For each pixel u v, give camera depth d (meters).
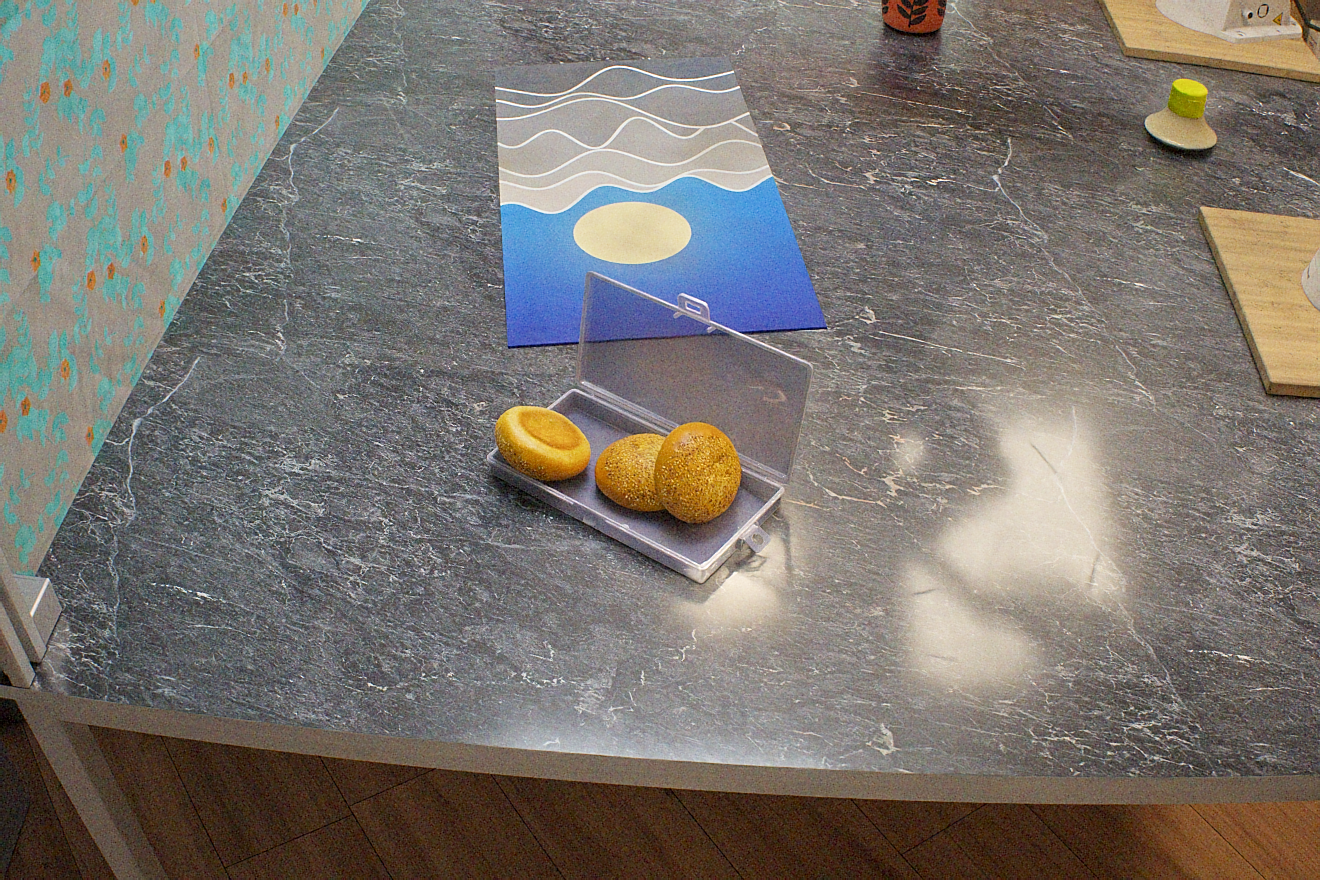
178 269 1.257
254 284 1.292
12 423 0.956
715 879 1.738
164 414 1.147
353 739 0.907
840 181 1.434
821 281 1.294
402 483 1.085
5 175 0.911
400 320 1.247
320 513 1.059
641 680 0.938
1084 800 0.906
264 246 1.342
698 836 1.789
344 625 0.973
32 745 1.867
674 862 1.758
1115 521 1.053
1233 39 1.720
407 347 1.217
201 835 1.769
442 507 1.065
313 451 1.113
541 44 1.685
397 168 1.453
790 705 0.922
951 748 0.892
